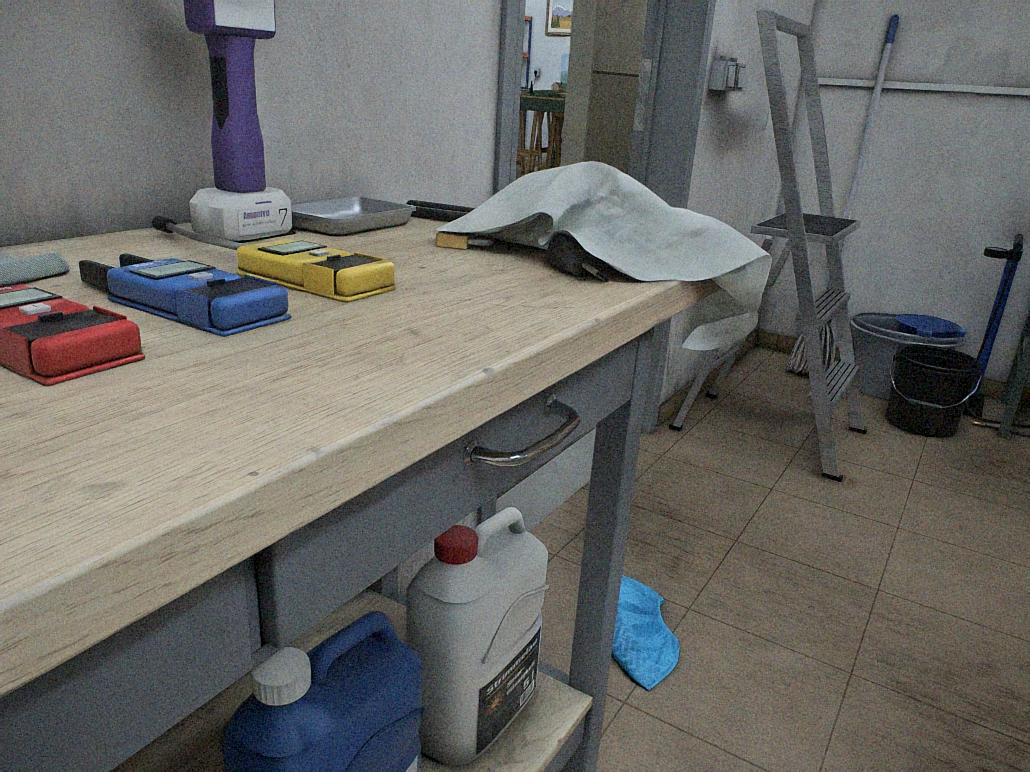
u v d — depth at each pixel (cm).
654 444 243.4
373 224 91.0
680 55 210.8
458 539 88.2
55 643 28.6
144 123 83.0
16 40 70.8
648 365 93.1
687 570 180.7
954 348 283.8
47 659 28.5
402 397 45.5
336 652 73.0
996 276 289.5
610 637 107.2
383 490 53.2
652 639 155.2
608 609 103.4
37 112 73.8
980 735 138.7
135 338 47.6
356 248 82.2
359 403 44.3
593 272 74.2
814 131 242.6
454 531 89.7
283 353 51.1
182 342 51.9
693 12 205.8
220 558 34.5
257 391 45.0
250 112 79.5
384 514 54.0
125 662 38.4
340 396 45.0
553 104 598.7
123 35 78.9
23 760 34.9
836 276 251.4
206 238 74.2
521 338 57.2
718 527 199.4
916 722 140.6
